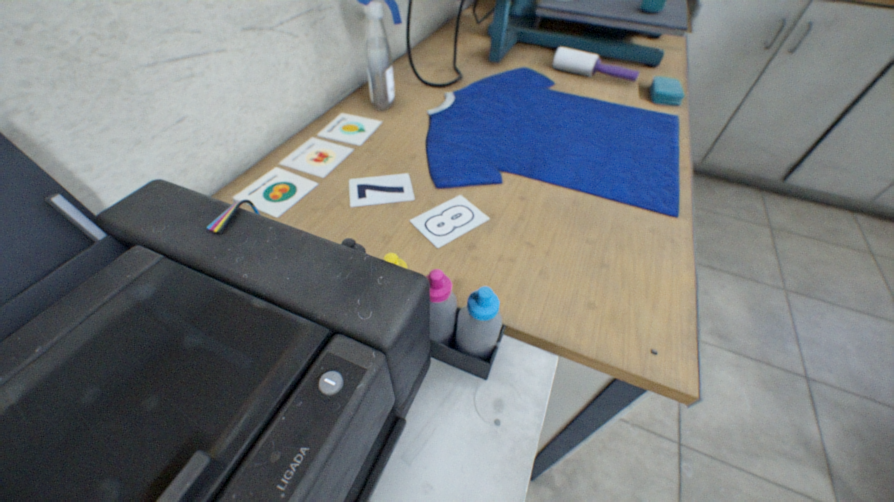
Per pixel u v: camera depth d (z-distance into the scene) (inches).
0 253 10.40
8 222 10.48
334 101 32.26
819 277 58.40
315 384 8.43
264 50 24.03
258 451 7.52
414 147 27.98
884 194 64.37
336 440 7.79
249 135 25.11
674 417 43.38
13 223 10.57
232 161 24.52
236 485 7.12
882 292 56.71
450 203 23.69
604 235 22.16
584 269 20.33
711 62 61.23
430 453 13.66
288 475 7.25
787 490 38.70
